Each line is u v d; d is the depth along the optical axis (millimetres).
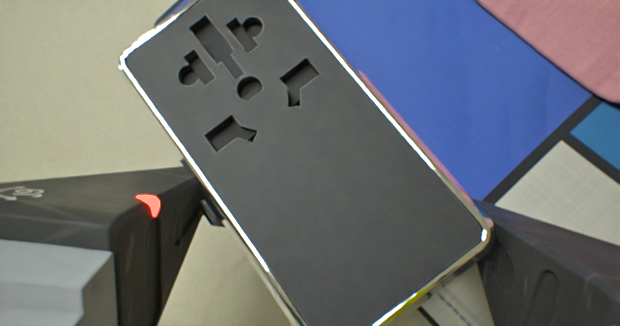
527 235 84
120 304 67
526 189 141
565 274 70
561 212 139
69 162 164
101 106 167
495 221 97
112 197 73
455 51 153
